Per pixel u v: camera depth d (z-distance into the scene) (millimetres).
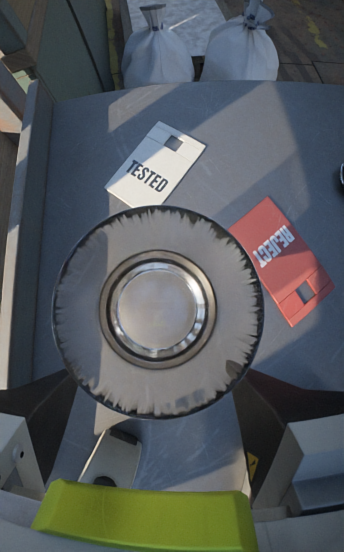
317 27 671
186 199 187
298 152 149
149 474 165
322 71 676
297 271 142
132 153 208
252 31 486
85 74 659
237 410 82
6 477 57
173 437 164
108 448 156
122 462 144
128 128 215
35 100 216
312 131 143
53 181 239
